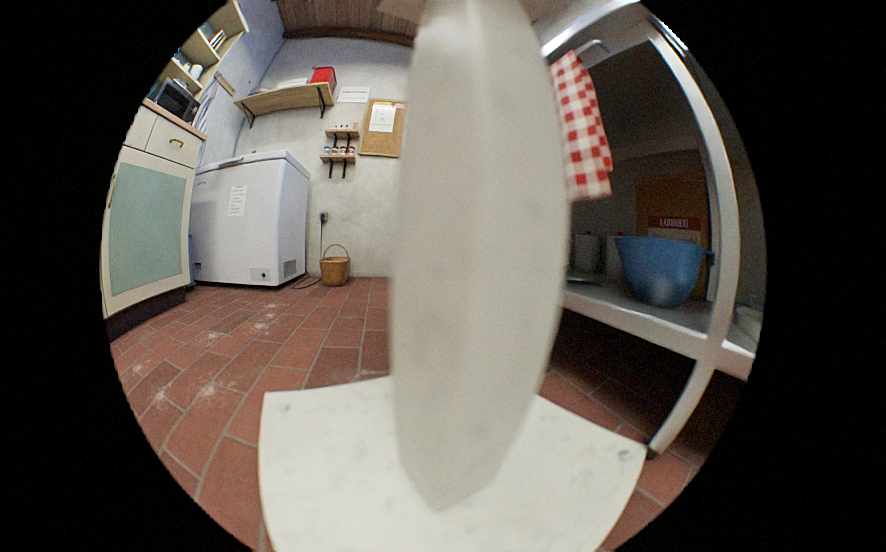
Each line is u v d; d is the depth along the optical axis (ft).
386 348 1.857
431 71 0.363
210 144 2.493
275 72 3.477
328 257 4.772
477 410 0.338
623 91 0.827
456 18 0.255
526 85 0.308
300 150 4.470
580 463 0.507
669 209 1.023
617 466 0.367
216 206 2.497
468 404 0.318
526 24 0.317
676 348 0.422
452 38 0.281
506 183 0.290
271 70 3.380
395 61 4.647
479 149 0.260
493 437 0.414
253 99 2.896
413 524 0.330
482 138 0.256
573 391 1.149
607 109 1.206
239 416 0.611
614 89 0.877
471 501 0.447
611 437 0.580
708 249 0.770
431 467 0.398
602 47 0.445
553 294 0.431
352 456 0.645
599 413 0.843
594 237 2.283
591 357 1.581
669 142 0.956
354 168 5.002
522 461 0.633
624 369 1.232
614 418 0.742
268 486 0.290
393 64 4.659
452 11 0.261
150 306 0.741
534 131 0.327
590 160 0.847
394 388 0.587
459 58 0.272
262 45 2.148
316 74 3.289
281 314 2.255
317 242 5.025
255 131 3.851
